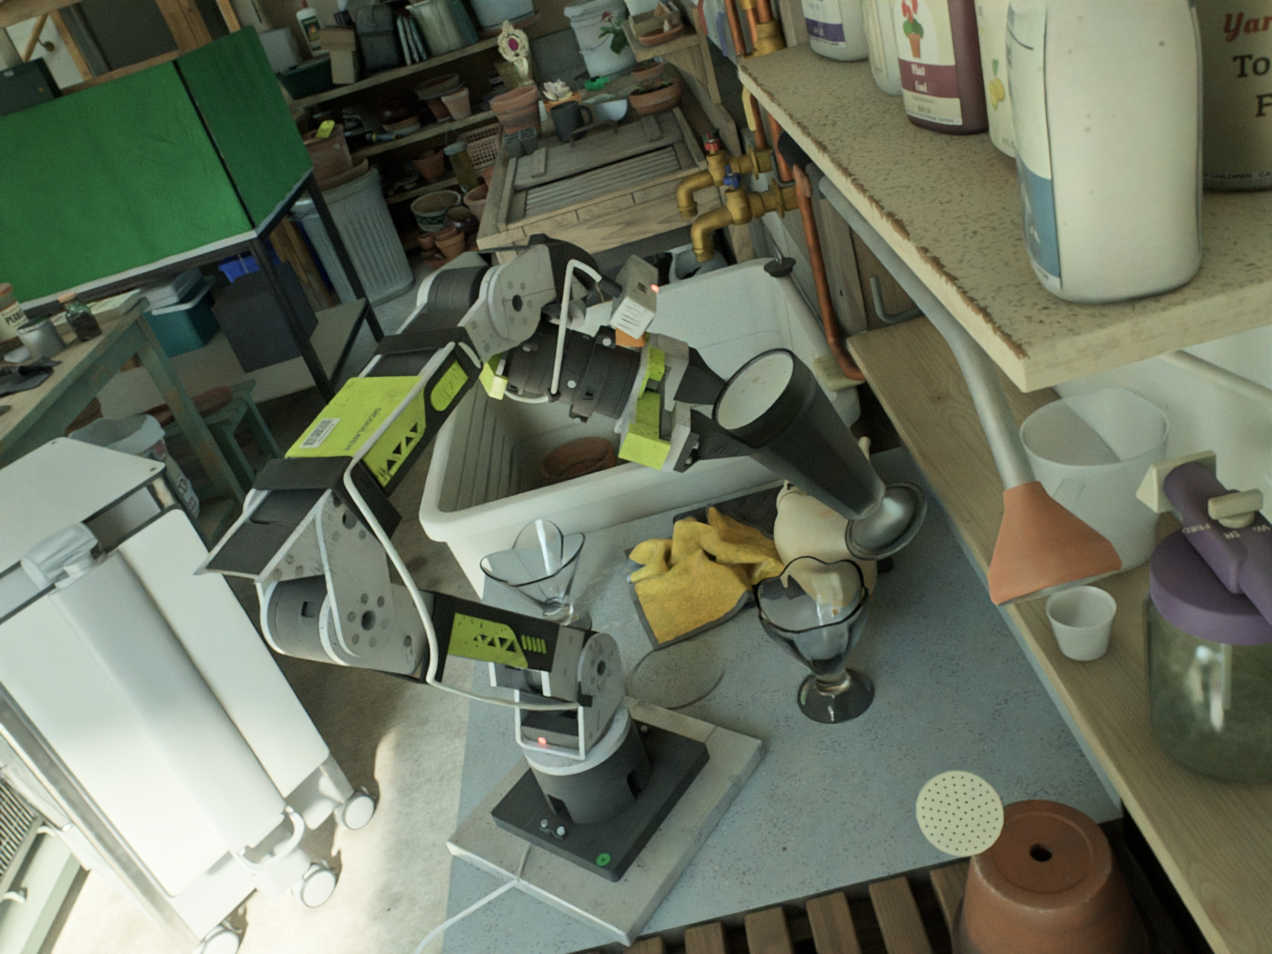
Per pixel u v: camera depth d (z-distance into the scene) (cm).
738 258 239.1
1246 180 44.7
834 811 83.8
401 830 207.3
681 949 80.1
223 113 340.7
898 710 91.0
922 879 78.3
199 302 546.3
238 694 174.4
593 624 113.8
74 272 343.9
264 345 402.5
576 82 554.6
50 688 150.9
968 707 89.1
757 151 148.2
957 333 54.7
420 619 66.2
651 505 132.5
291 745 183.6
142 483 166.1
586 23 533.4
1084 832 62.7
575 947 79.9
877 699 92.8
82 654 153.8
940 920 77.9
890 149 64.9
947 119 62.7
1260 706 63.0
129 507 166.5
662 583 113.9
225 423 320.8
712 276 177.0
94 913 211.5
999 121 53.5
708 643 105.7
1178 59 35.1
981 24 52.5
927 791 58.4
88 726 155.8
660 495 131.8
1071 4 35.2
